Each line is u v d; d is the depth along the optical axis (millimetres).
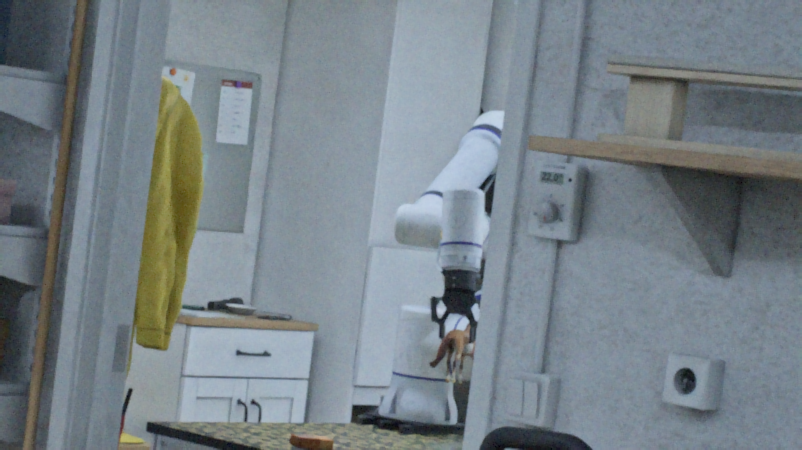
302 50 8113
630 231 3648
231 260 8093
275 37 8148
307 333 7852
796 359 3448
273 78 8161
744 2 3547
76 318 4410
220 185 7996
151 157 4512
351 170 7933
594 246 3689
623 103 3673
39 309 4438
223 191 8010
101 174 4412
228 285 8094
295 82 8123
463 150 6142
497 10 8286
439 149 8096
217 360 7540
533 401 3694
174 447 5484
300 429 5758
